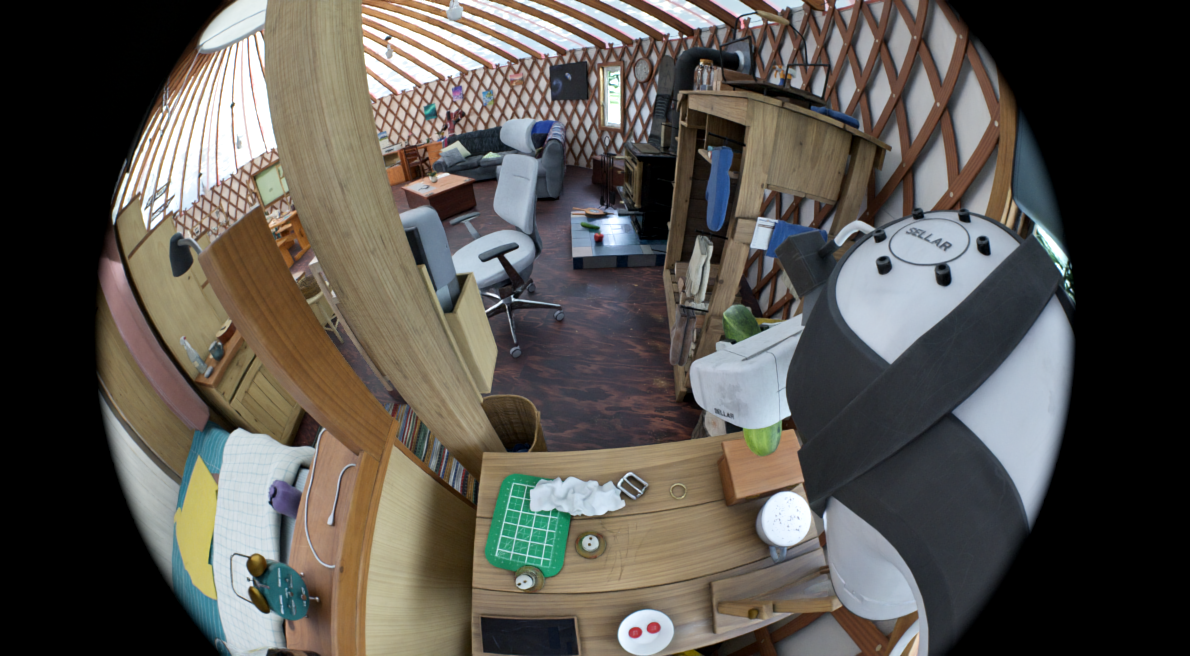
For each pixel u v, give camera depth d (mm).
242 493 501
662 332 1957
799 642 344
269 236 196
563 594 353
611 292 2281
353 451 363
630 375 1715
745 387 181
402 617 310
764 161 721
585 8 2184
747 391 181
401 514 441
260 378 1062
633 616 308
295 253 3623
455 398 504
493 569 379
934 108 249
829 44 704
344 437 329
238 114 1619
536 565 386
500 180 1662
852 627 216
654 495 475
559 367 1774
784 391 180
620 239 2644
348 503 291
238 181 2996
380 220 292
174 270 119
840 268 62
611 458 533
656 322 2028
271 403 1126
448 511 636
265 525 449
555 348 1884
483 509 459
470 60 4070
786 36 1031
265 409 1066
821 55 796
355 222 248
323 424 306
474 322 563
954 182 277
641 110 3507
